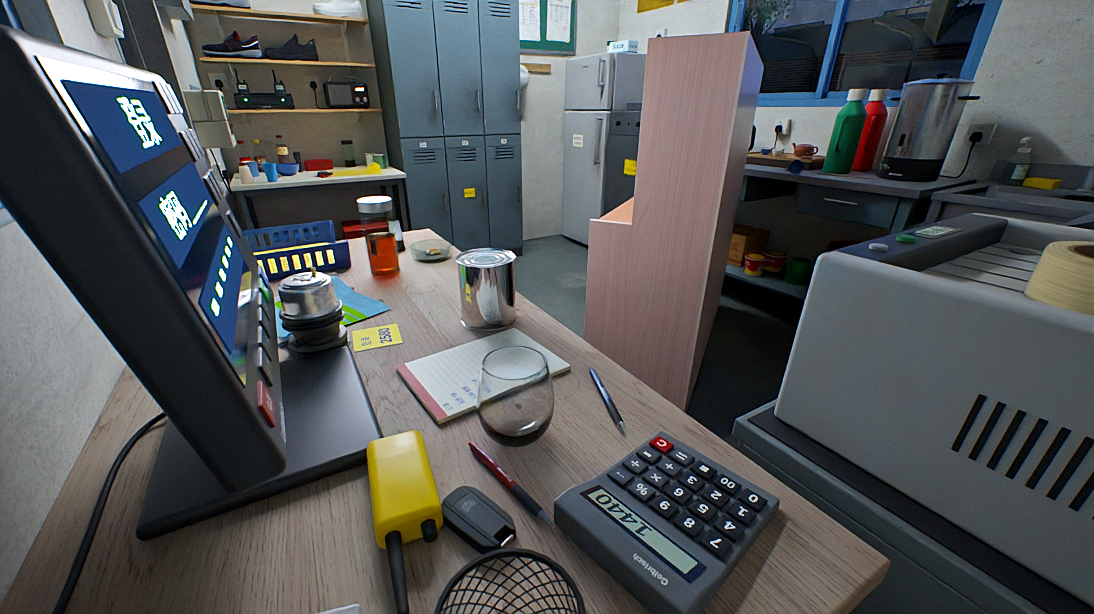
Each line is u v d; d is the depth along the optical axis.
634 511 0.395
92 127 0.244
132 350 0.266
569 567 0.369
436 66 2.728
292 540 0.393
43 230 0.228
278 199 2.929
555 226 4.118
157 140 0.368
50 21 0.717
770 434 0.519
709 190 1.276
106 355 0.615
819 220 2.633
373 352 0.693
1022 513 0.358
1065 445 0.328
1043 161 1.818
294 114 2.803
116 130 0.280
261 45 2.601
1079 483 0.326
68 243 0.235
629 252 1.459
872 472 0.454
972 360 0.365
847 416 0.463
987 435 0.366
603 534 0.363
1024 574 0.362
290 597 0.348
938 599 0.391
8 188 0.217
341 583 0.358
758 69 1.749
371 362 0.666
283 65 2.658
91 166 0.232
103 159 0.242
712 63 1.156
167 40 1.738
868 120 2.180
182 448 0.475
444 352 0.677
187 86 1.962
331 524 0.408
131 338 0.264
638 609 0.338
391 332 0.752
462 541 0.392
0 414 0.394
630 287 1.505
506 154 3.429
